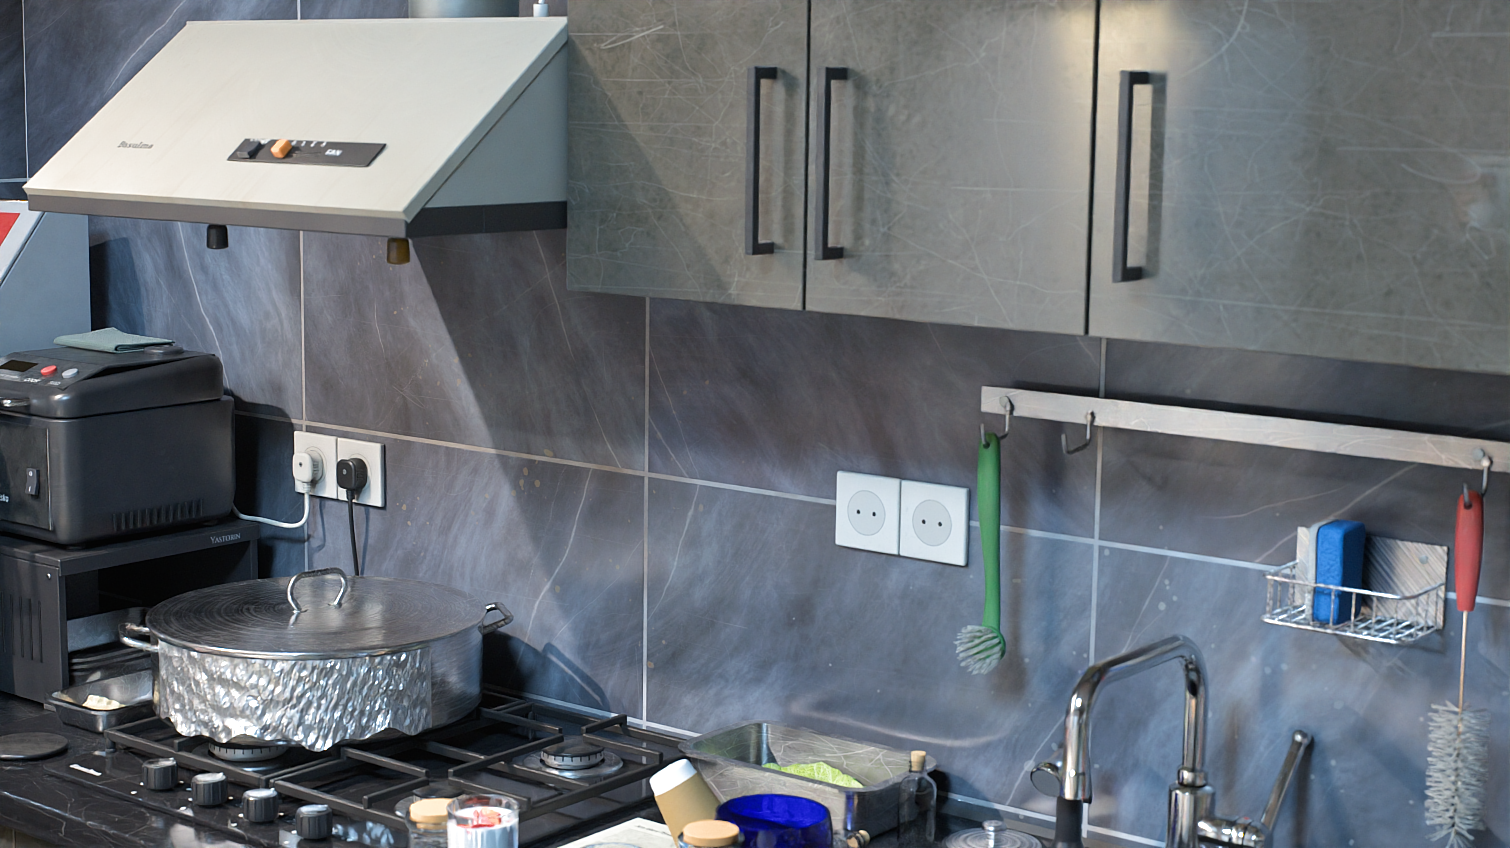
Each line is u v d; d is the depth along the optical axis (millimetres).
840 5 2052
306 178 2225
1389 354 1771
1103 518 2321
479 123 2176
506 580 2856
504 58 2252
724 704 2658
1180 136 1860
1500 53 1691
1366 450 2103
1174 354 2251
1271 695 2227
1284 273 1818
